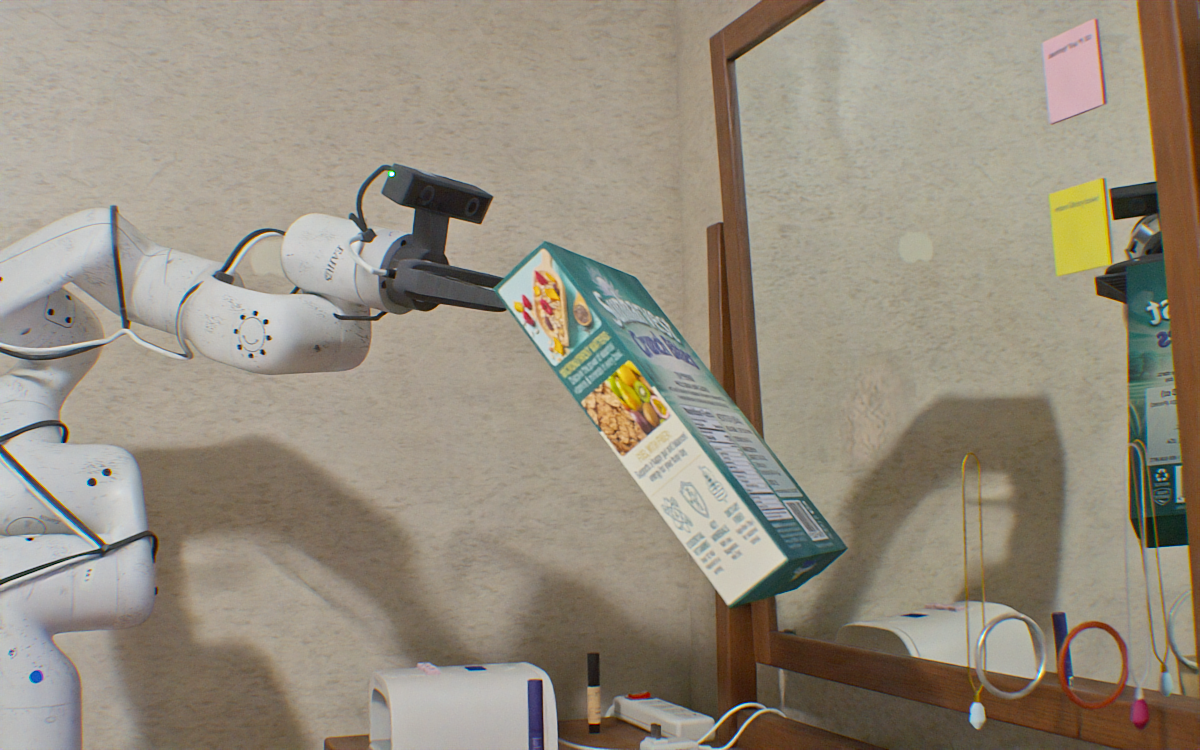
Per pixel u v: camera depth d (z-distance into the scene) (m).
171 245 1.838
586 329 1.061
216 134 1.868
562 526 1.987
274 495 1.859
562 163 2.027
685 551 2.046
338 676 1.869
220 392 1.845
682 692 2.028
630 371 1.046
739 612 1.693
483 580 1.944
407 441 1.923
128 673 1.781
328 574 1.874
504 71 2.008
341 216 1.916
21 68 1.791
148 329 1.821
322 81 1.920
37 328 1.469
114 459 1.451
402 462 1.919
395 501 1.912
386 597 1.898
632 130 2.067
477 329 1.967
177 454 1.821
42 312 1.466
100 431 1.792
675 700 2.024
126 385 1.807
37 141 1.791
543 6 2.035
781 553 0.997
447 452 1.940
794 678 1.737
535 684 1.429
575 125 2.038
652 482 1.034
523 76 2.017
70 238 1.421
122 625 1.397
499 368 1.974
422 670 1.701
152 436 1.813
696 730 1.712
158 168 1.839
